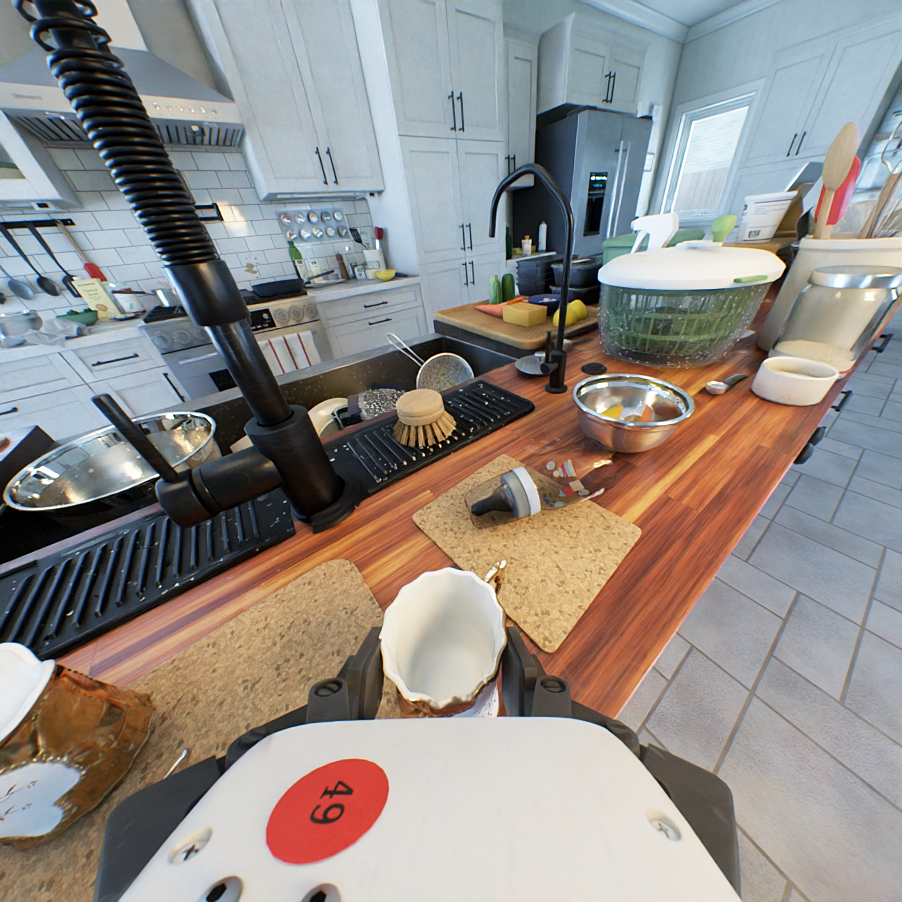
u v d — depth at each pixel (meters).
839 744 0.765
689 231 0.723
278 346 1.635
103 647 0.222
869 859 0.630
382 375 0.871
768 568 1.142
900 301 0.715
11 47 1.246
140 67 1.246
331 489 0.307
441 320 0.920
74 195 1.453
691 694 0.867
